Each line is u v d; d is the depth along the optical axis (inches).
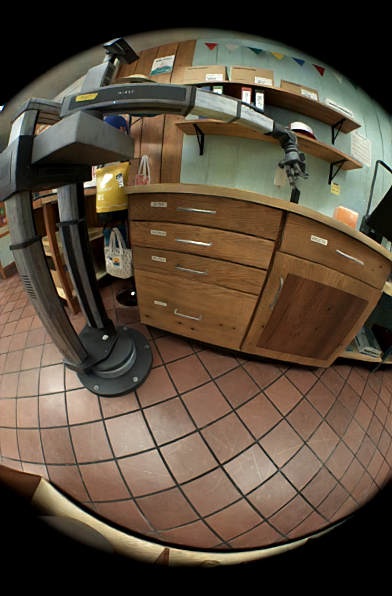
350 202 26.50
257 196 17.21
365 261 15.52
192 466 17.52
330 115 11.05
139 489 12.74
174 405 26.95
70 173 13.75
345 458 11.79
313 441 18.47
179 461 18.16
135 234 25.85
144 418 24.12
